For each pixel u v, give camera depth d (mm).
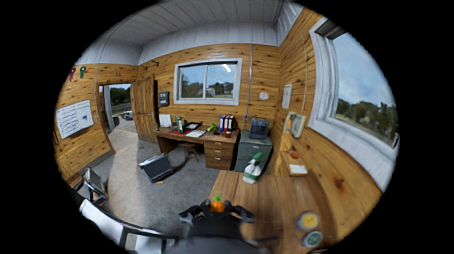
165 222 619
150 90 1706
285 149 1055
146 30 610
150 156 1876
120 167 1289
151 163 1094
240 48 1224
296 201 354
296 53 631
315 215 202
